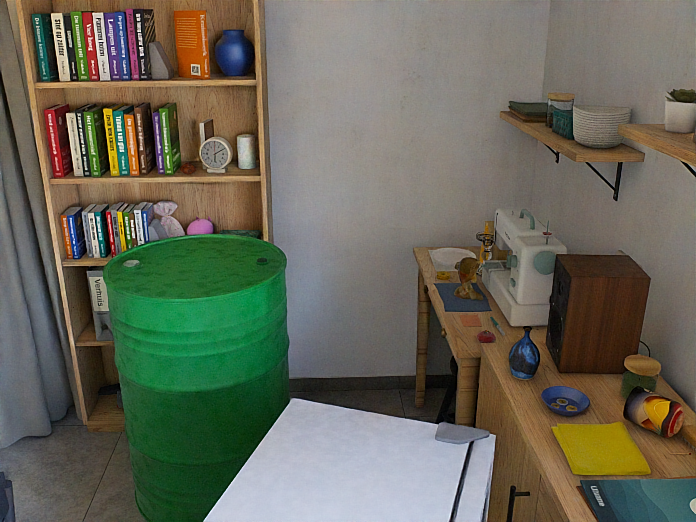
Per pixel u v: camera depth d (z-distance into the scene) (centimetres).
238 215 274.6
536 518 139.5
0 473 120.4
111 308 206.9
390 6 252.1
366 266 289.4
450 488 120.7
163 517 223.7
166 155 240.4
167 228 265.3
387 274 291.3
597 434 142.9
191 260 222.9
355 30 254.6
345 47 256.6
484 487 120.9
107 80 231.0
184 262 221.1
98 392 277.4
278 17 251.5
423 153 273.0
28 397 265.7
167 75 232.0
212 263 220.3
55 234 244.1
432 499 118.0
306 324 297.8
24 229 250.4
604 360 167.0
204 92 256.4
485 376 181.0
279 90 261.1
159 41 248.9
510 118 243.6
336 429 137.8
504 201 282.2
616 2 199.0
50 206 240.3
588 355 166.8
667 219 173.0
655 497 124.5
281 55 256.5
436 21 254.9
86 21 223.6
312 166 272.6
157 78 232.2
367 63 259.2
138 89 254.7
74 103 255.2
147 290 199.2
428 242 287.0
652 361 155.7
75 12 222.6
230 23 248.0
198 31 225.7
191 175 242.5
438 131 270.1
